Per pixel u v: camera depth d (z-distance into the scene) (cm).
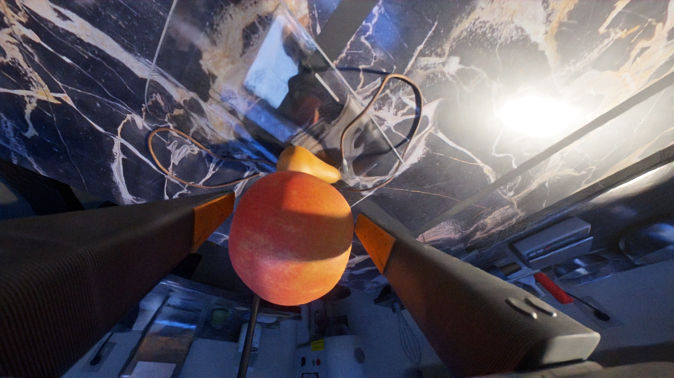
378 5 17.4
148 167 29.3
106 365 67.4
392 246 6.3
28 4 15.0
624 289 57.4
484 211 42.0
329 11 17.7
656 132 28.4
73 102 21.5
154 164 29.0
